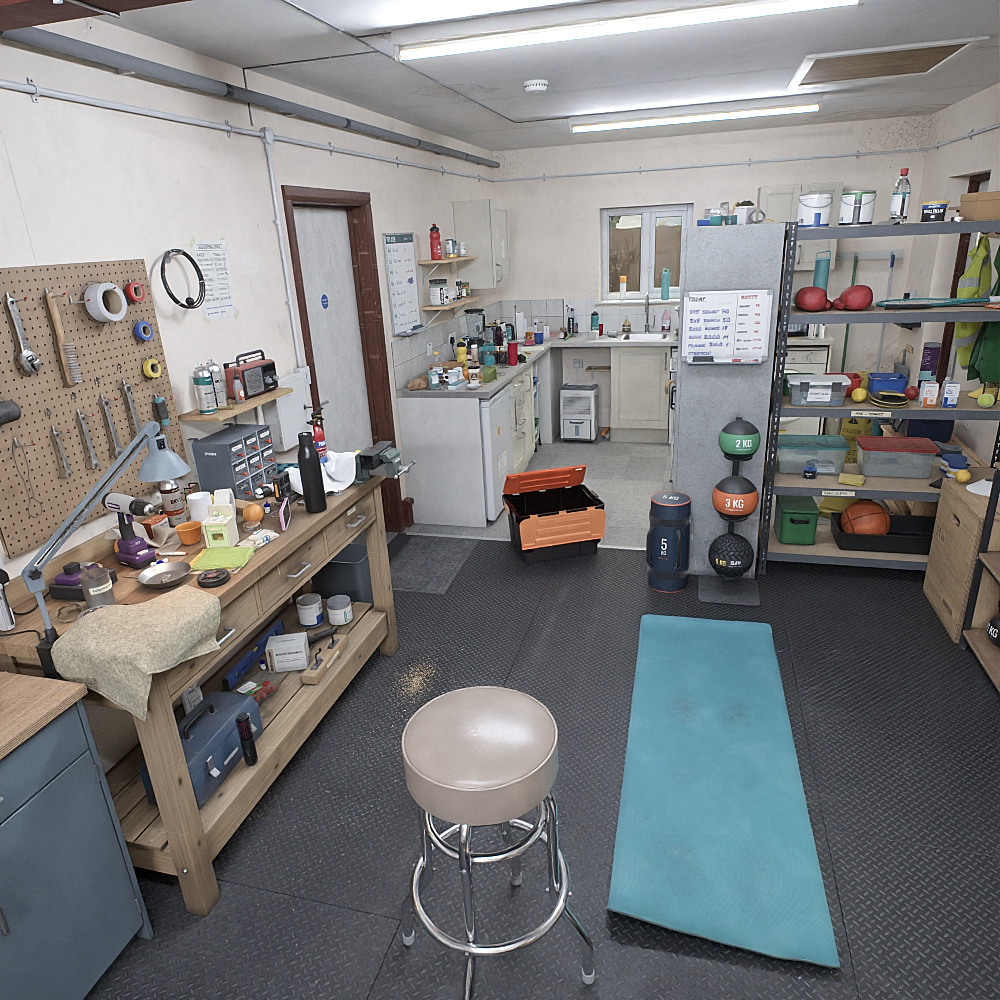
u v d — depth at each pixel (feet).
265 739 7.942
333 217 12.645
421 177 15.561
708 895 6.663
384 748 8.848
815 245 18.402
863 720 8.898
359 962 6.241
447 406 14.585
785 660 10.187
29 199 6.568
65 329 6.910
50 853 5.437
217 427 9.315
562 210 20.664
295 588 8.008
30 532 6.650
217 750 7.233
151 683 5.887
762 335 11.058
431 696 9.801
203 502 7.858
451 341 17.678
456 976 6.080
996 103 13.643
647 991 5.881
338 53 8.974
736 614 11.443
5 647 5.963
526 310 21.939
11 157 6.379
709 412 11.720
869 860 6.967
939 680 9.579
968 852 7.002
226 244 9.289
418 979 6.072
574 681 9.963
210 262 9.018
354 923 6.600
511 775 4.886
